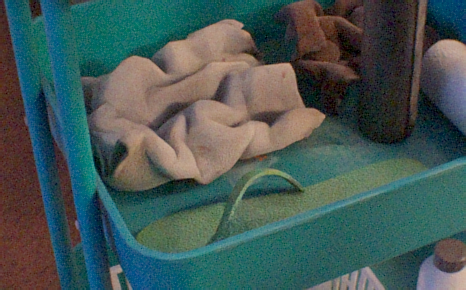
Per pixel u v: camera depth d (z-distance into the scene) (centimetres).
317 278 79.2
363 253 79.6
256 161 90.6
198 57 95.9
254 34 103.5
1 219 139.0
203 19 100.2
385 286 117.0
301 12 97.3
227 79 93.3
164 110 91.6
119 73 90.2
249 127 87.2
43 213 139.6
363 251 79.4
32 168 146.4
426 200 78.5
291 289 78.7
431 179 77.1
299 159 90.6
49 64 95.5
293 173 89.3
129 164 85.4
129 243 71.9
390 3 82.5
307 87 98.1
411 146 91.4
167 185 88.7
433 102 94.1
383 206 76.7
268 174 89.3
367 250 79.6
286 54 102.1
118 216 73.8
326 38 99.5
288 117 88.5
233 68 94.1
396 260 119.9
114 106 89.9
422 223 80.3
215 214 85.3
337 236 76.7
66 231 95.9
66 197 141.8
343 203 74.1
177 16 98.8
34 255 133.9
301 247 75.8
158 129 91.4
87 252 79.5
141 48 99.1
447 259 99.4
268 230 72.5
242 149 87.4
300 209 85.5
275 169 89.8
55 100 83.9
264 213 79.6
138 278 75.2
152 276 73.2
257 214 79.6
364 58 87.8
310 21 97.1
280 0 102.6
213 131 86.8
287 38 98.8
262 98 91.7
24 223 138.3
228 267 73.7
